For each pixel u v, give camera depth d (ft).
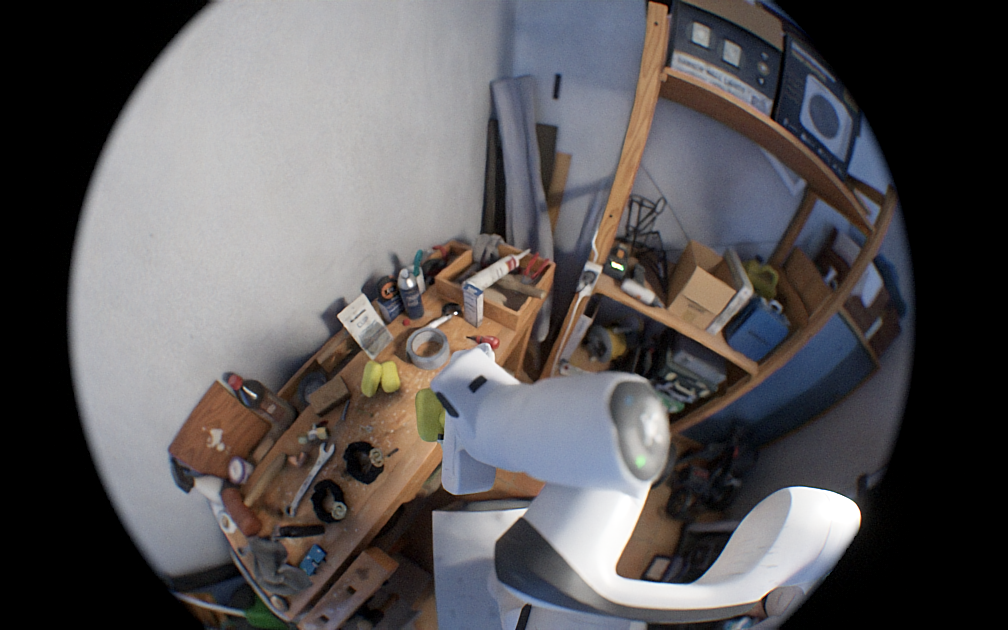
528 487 3.620
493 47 1.955
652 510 3.114
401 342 2.198
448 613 0.874
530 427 0.499
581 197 3.549
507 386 0.734
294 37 0.518
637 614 0.200
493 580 1.034
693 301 2.113
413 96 1.699
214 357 1.112
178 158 0.394
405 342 2.200
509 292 2.650
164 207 0.446
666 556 2.184
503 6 1.483
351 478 1.373
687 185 2.447
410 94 1.658
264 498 1.070
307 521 1.068
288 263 1.546
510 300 2.571
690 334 2.238
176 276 0.686
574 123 2.767
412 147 2.078
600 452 0.365
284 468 1.295
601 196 3.277
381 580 0.898
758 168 1.568
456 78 1.923
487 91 2.424
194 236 0.742
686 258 2.314
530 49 2.150
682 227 2.878
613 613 0.225
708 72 0.745
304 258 1.666
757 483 2.281
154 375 0.564
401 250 2.711
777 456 2.135
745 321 1.819
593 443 0.378
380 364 2.031
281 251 1.448
